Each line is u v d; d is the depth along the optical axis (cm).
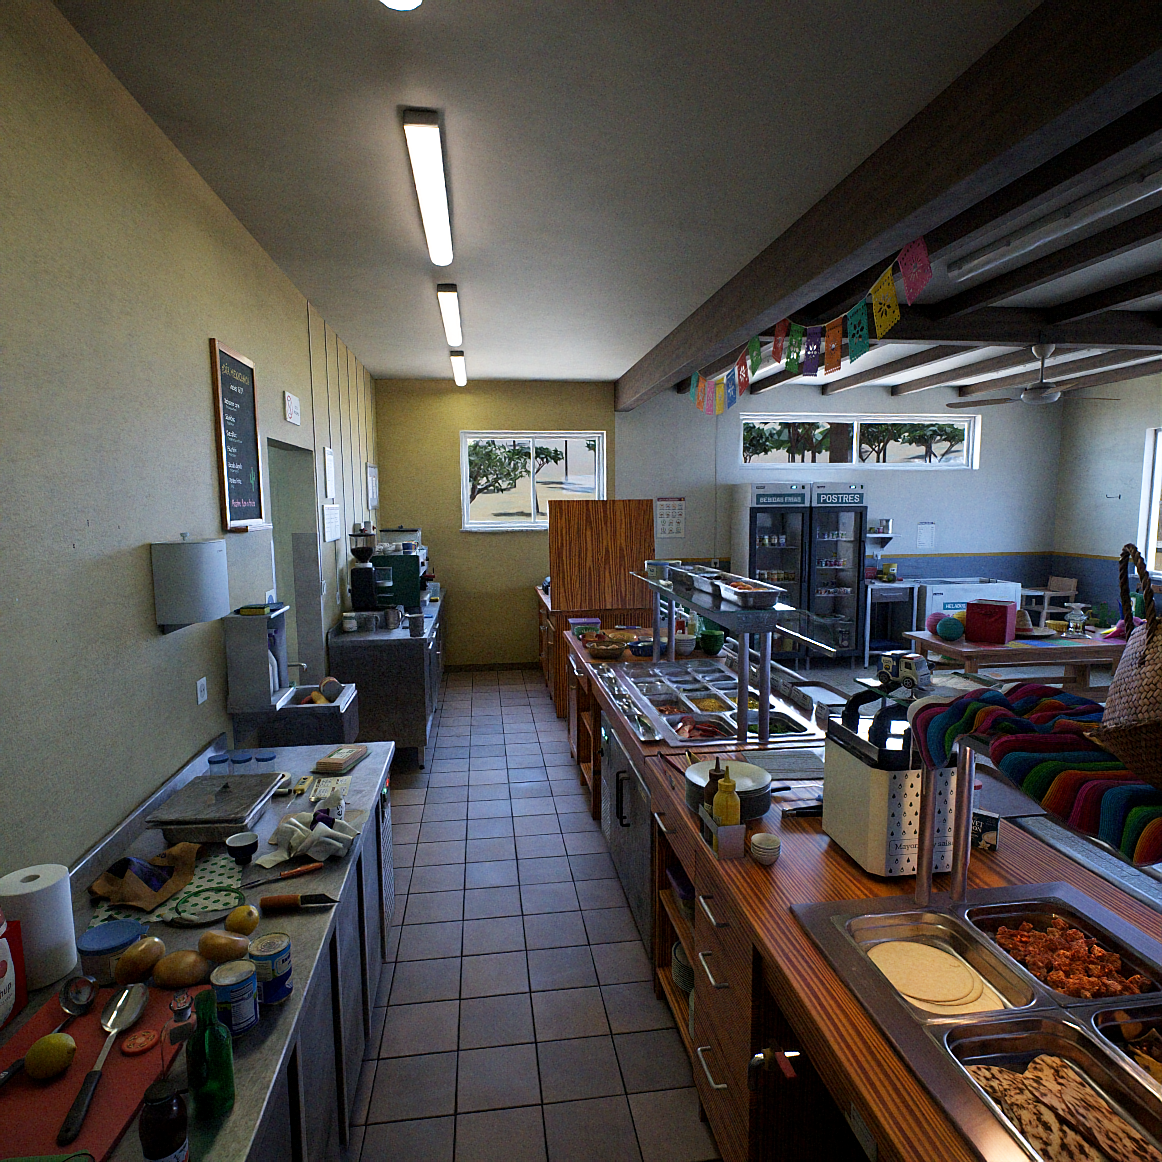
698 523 793.6
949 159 219.2
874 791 168.7
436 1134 209.6
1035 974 143.2
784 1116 165.6
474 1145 205.9
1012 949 149.7
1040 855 183.2
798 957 143.2
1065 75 175.8
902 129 242.7
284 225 325.5
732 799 182.2
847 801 180.1
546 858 371.2
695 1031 207.9
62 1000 134.2
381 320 496.9
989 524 840.2
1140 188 276.0
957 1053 121.4
